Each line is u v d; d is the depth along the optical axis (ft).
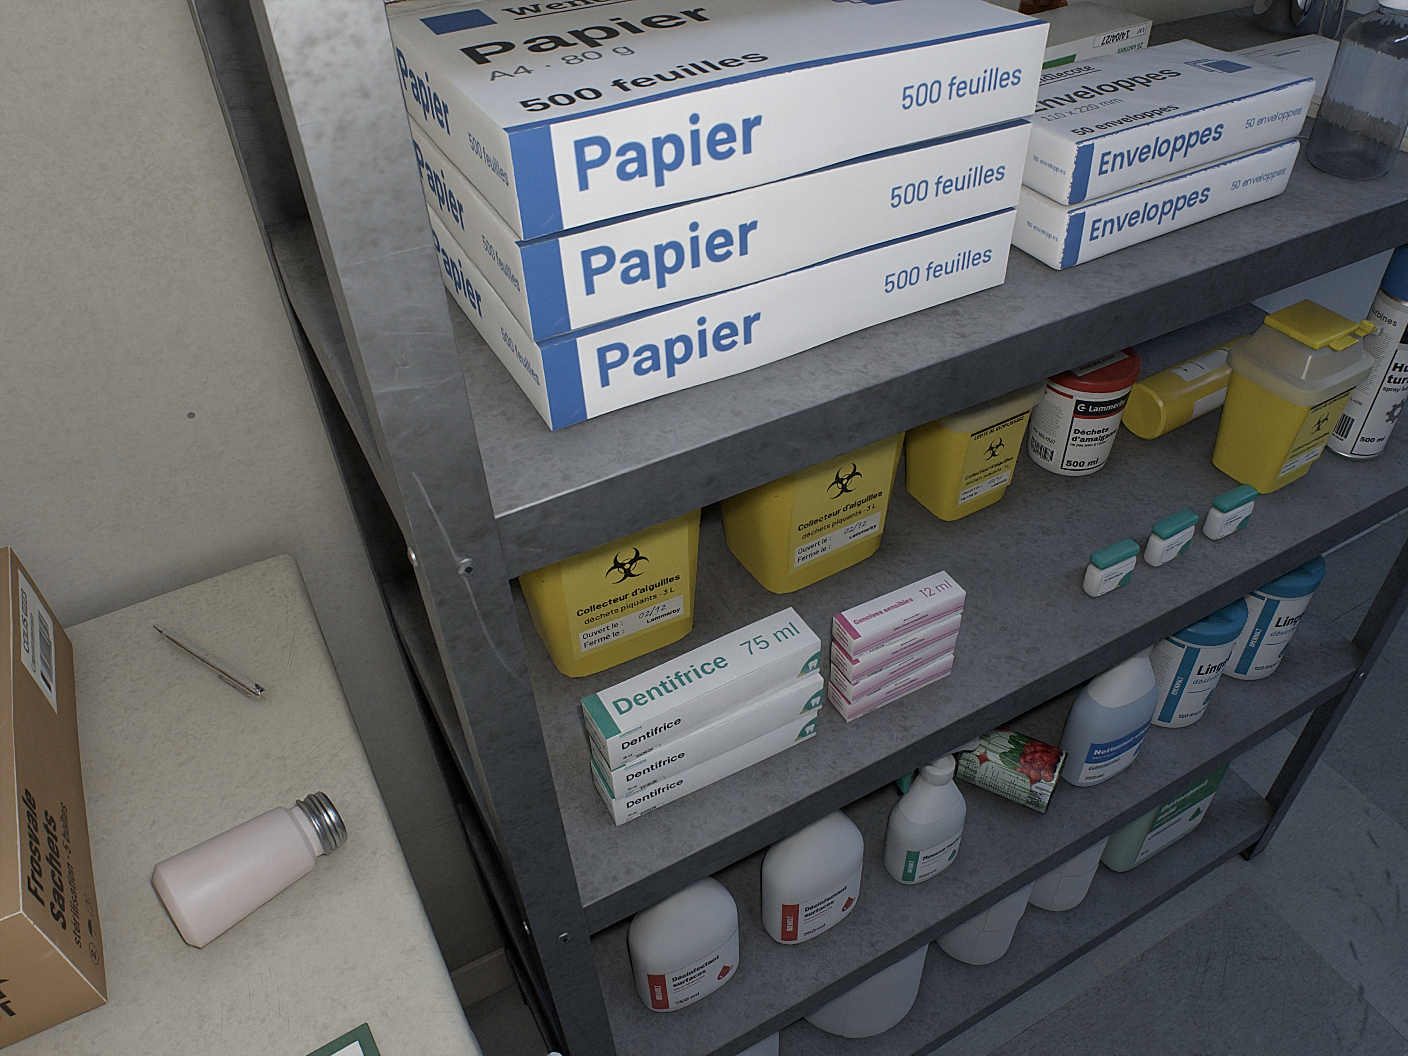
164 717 2.478
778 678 2.493
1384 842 5.360
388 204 1.228
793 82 1.577
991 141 1.834
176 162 2.272
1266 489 3.369
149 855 2.192
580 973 2.525
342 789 2.311
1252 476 3.371
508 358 1.852
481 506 1.557
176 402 2.584
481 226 1.698
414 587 3.180
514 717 1.866
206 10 2.109
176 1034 1.901
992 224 1.965
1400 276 3.117
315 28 1.081
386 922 2.067
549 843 2.144
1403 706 6.026
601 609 2.727
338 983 1.972
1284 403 3.140
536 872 2.182
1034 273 2.120
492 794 1.961
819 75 1.592
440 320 1.349
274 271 2.443
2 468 2.460
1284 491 3.397
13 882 1.750
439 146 1.803
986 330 1.957
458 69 1.640
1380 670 6.238
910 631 2.639
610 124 1.485
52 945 1.786
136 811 2.277
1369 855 5.307
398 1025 1.909
